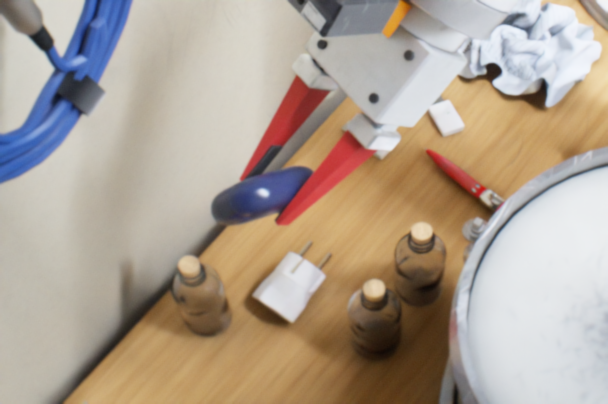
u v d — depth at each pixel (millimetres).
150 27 708
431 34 575
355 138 599
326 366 813
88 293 791
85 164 712
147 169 787
